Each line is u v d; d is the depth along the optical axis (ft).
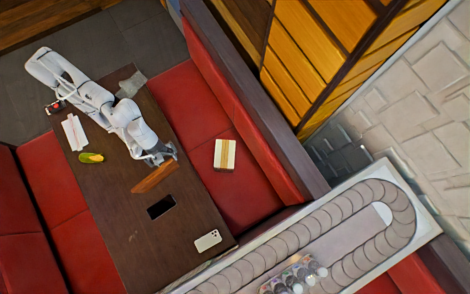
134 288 4.553
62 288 5.015
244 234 5.777
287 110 4.064
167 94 6.449
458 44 2.546
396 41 2.420
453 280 3.664
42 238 5.227
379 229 3.784
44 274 4.788
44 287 4.633
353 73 2.619
